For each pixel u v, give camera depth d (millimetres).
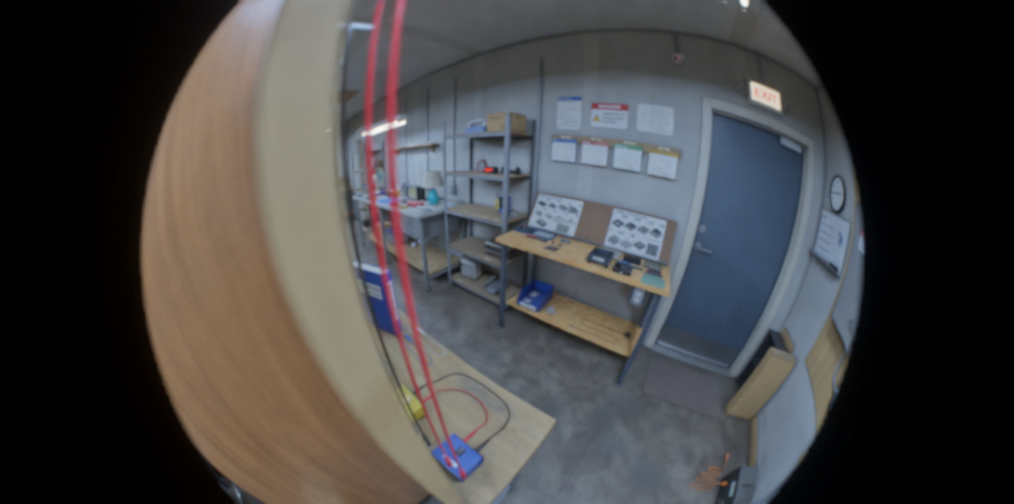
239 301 177
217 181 125
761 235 1014
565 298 2176
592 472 889
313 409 286
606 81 1382
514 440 463
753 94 674
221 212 140
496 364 1699
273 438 201
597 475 865
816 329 429
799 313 690
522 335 2012
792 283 807
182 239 87
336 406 329
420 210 2372
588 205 1778
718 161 1122
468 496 323
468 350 1823
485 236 2679
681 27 779
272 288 221
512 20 1252
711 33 651
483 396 585
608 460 942
